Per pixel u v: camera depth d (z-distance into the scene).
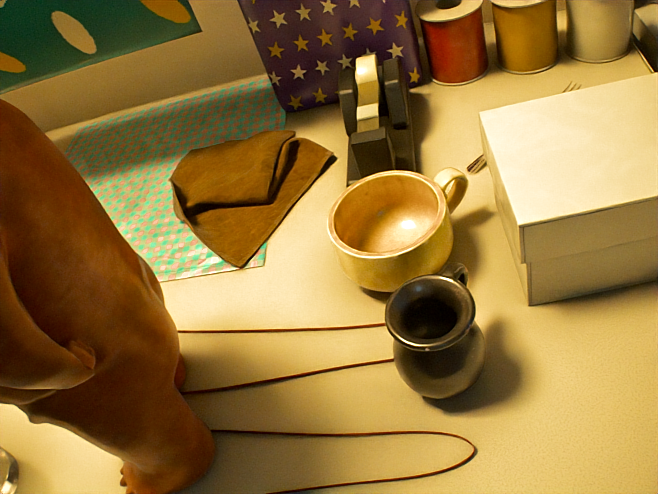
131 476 0.376
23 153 0.248
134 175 0.672
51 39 0.544
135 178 0.667
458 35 0.567
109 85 0.778
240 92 0.734
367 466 0.356
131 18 0.525
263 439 0.390
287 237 0.523
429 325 0.390
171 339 0.332
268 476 0.370
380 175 0.454
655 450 0.309
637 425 0.322
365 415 0.381
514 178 0.362
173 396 0.346
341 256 0.419
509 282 0.420
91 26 0.532
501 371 0.374
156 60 0.746
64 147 0.783
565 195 0.340
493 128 0.401
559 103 0.399
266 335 0.453
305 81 0.630
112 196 0.655
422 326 0.389
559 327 0.382
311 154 0.580
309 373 0.415
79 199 0.281
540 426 0.341
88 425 0.312
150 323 0.318
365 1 0.557
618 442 0.319
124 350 0.302
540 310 0.396
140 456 0.341
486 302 0.414
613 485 0.304
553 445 0.330
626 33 0.549
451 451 0.347
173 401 0.345
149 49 0.734
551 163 0.361
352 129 0.552
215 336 0.467
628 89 0.388
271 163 0.569
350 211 0.465
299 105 0.652
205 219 0.569
